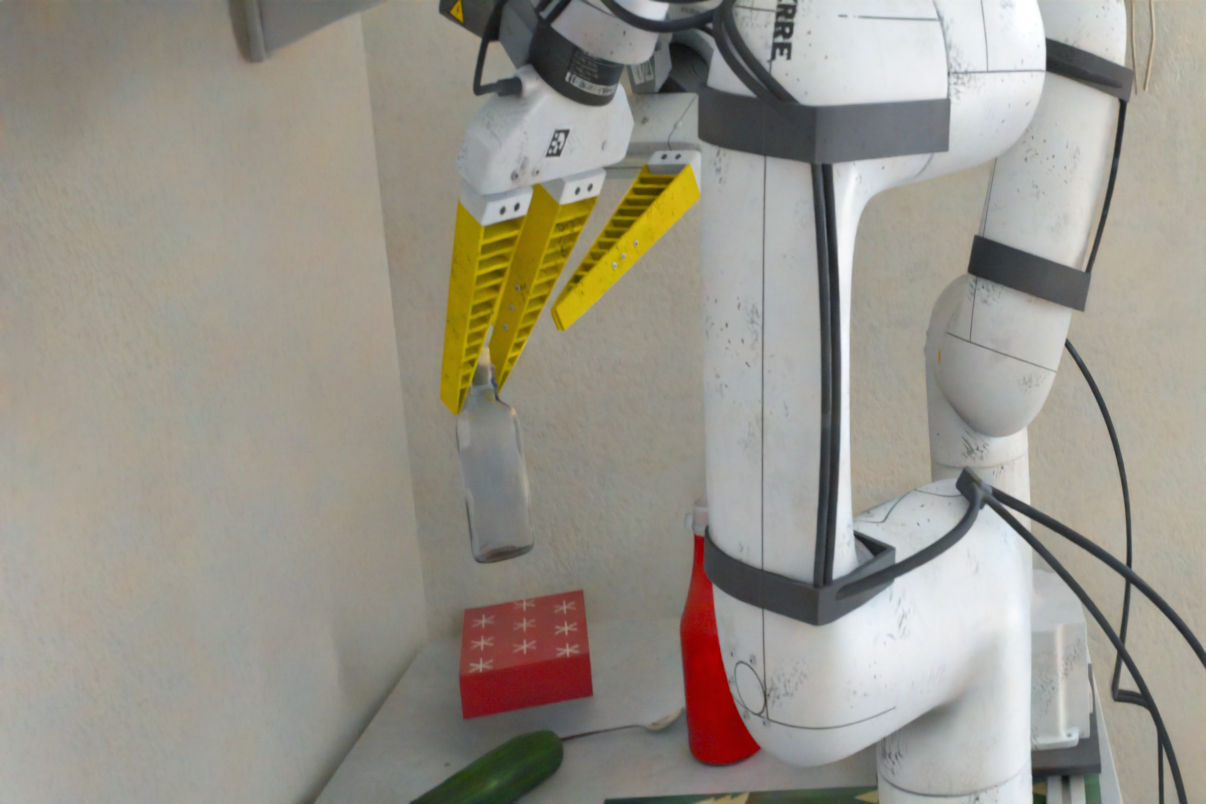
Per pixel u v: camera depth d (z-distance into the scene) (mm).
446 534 1761
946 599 751
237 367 1333
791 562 683
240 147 1358
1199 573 1762
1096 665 1783
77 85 1104
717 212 670
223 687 1281
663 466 1745
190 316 1254
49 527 1045
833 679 700
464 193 912
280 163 1440
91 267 1111
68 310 1079
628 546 1762
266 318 1395
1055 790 1231
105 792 1098
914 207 1691
